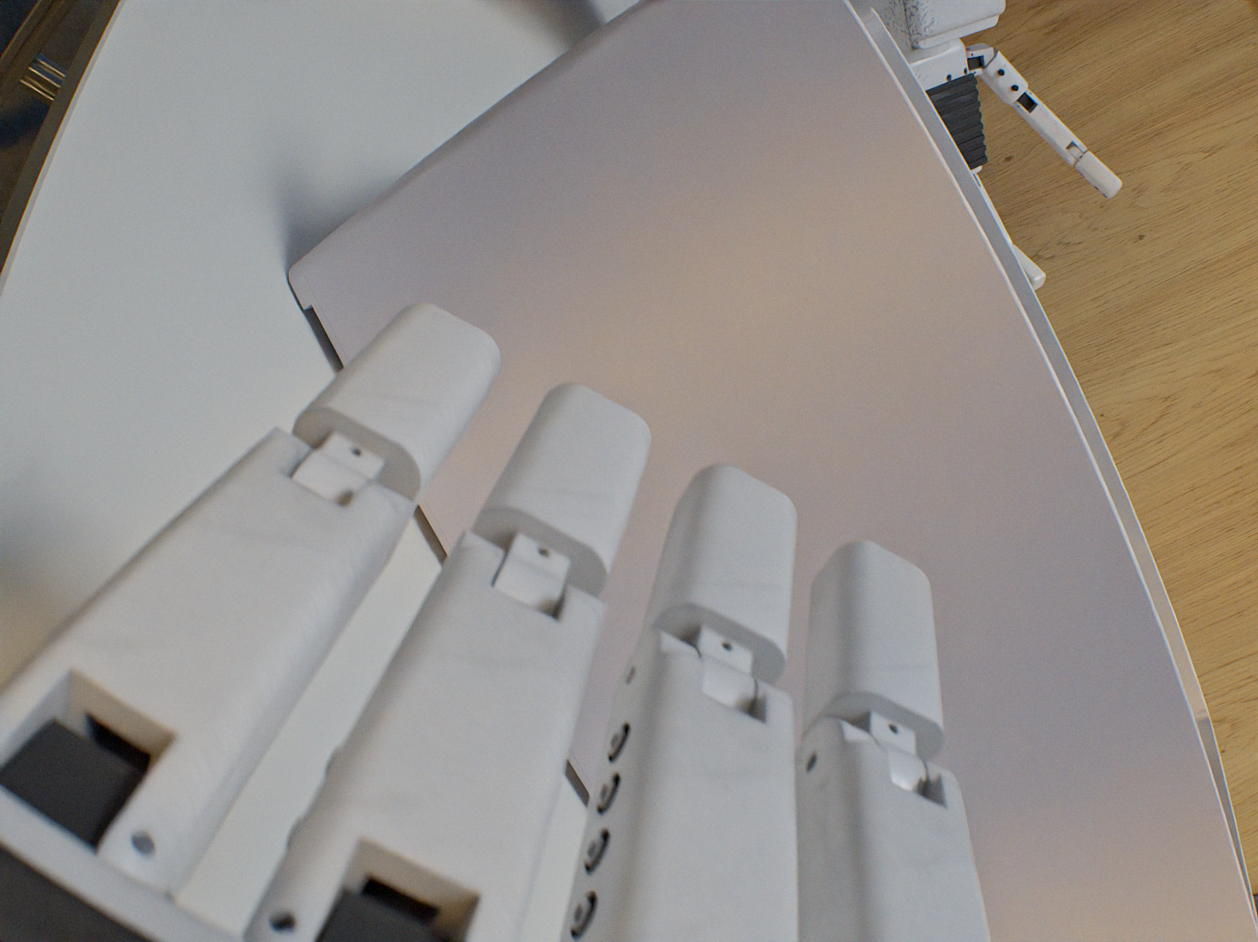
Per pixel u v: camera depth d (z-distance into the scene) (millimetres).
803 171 204
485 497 256
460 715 66
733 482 114
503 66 450
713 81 205
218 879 170
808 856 82
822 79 196
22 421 175
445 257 241
